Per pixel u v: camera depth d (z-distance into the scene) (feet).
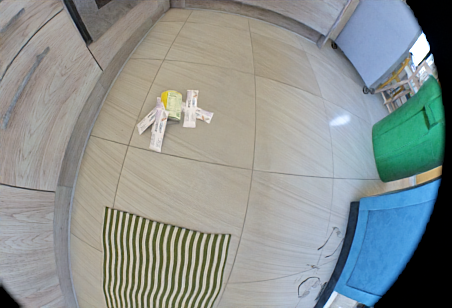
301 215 1.311
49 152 0.836
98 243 1.141
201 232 1.287
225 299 0.910
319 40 2.558
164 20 2.674
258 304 0.816
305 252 1.098
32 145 0.637
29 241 0.371
